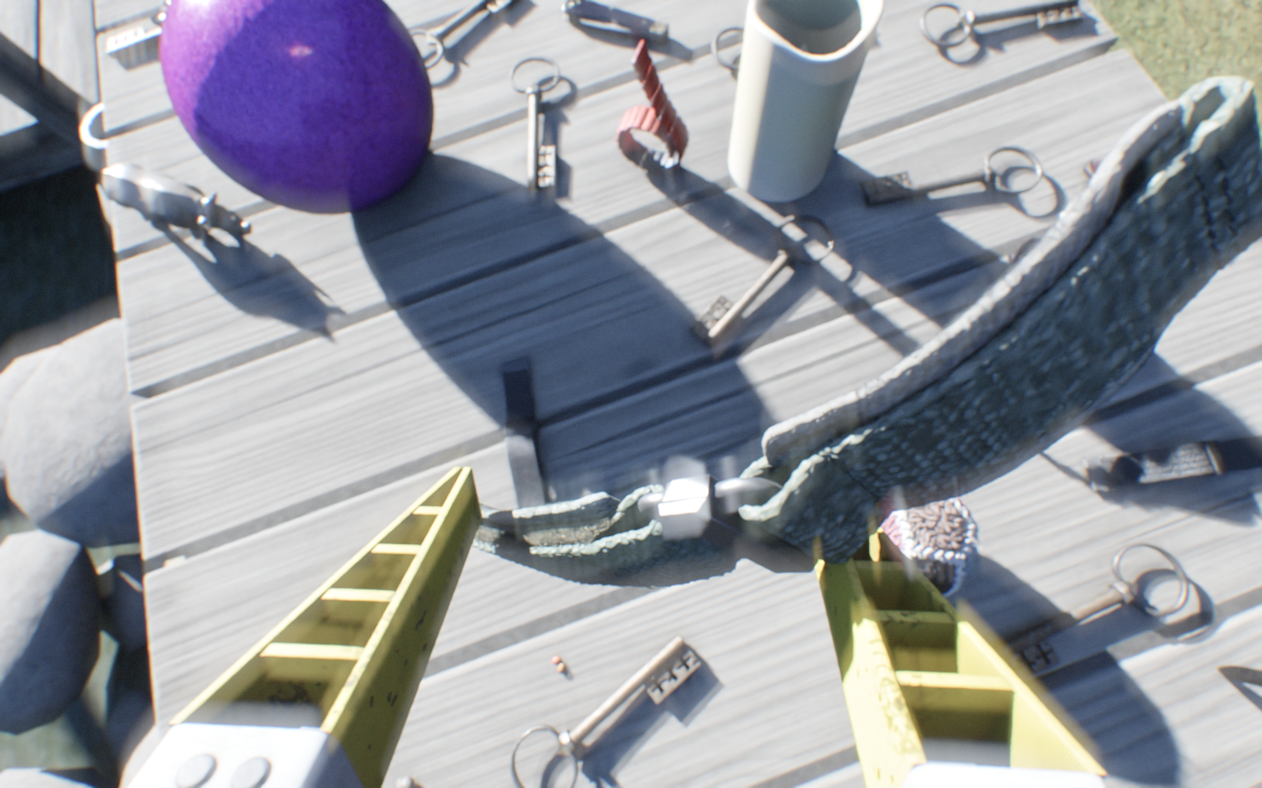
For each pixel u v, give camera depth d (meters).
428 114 0.447
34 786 1.022
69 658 1.091
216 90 0.362
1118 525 0.398
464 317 0.480
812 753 0.373
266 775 0.076
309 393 0.471
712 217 0.490
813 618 0.396
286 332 0.488
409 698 0.105
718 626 0.399
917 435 0.087
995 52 0.516
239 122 0.371
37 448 0.924
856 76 0.378
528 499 0.424
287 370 0.479
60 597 1.108
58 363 0.988
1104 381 0.089
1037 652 0.372
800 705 0.381
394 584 0.117
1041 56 0.511
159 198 0.468
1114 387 0.093
